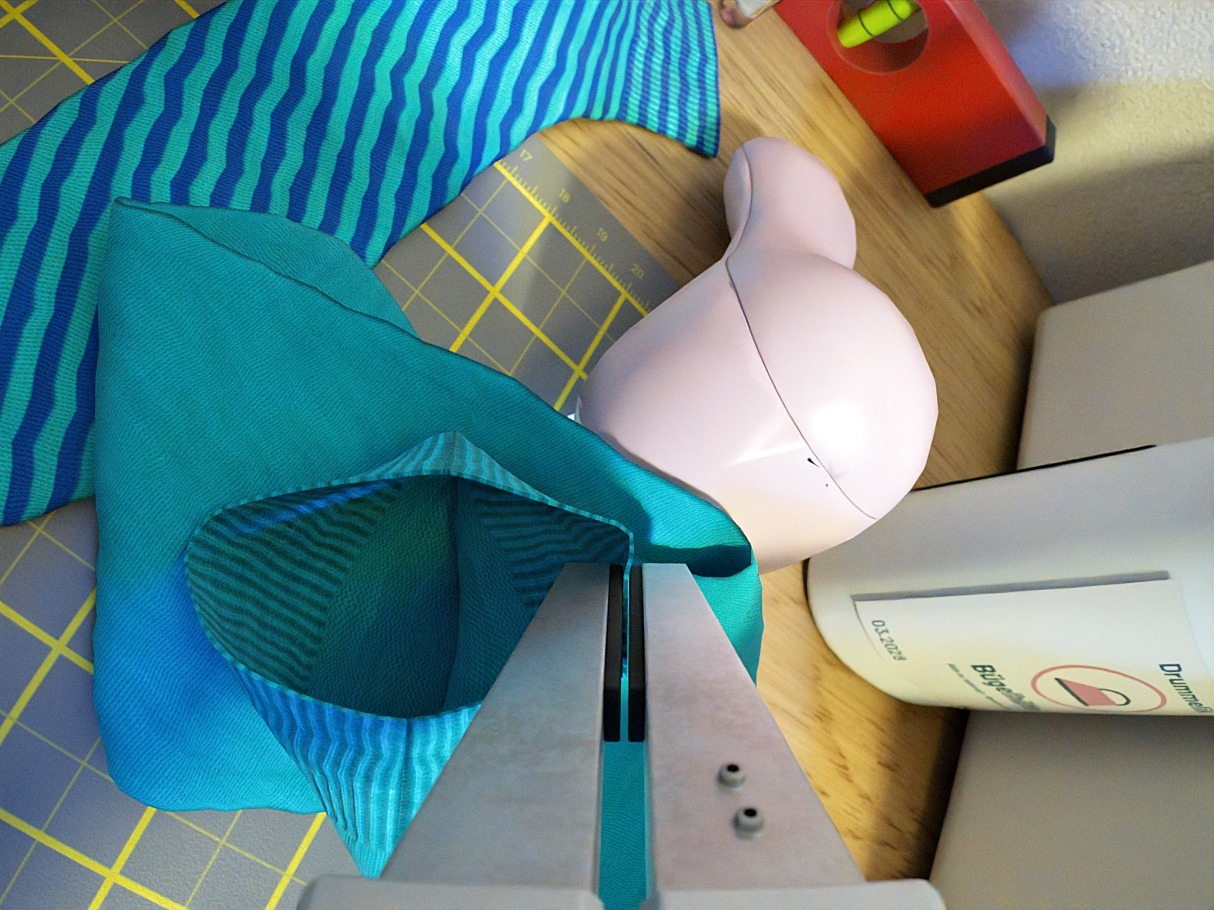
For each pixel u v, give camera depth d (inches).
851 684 9.05
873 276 10.68
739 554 5.25
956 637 7.43
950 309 11.92
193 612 4.47
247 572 4.76
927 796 9.69
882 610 7.91
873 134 11.41
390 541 5.57
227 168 5.38
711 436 5.11
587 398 5.80
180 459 4.48
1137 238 13.12
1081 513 6.51
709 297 5.40
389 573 5.59
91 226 4.74
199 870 4.66
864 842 8.80
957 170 11.36
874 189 11.12
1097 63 11.00
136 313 4.38
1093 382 11.47
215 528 4.47
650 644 4.03
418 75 6.50
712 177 8.95
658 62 8.56
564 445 5.46
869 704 9.20
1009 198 13.65
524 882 2.51
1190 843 7.02
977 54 9.76
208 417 4.67
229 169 5.39
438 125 6.51
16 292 4.43
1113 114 11.54
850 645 8.50
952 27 9.60
